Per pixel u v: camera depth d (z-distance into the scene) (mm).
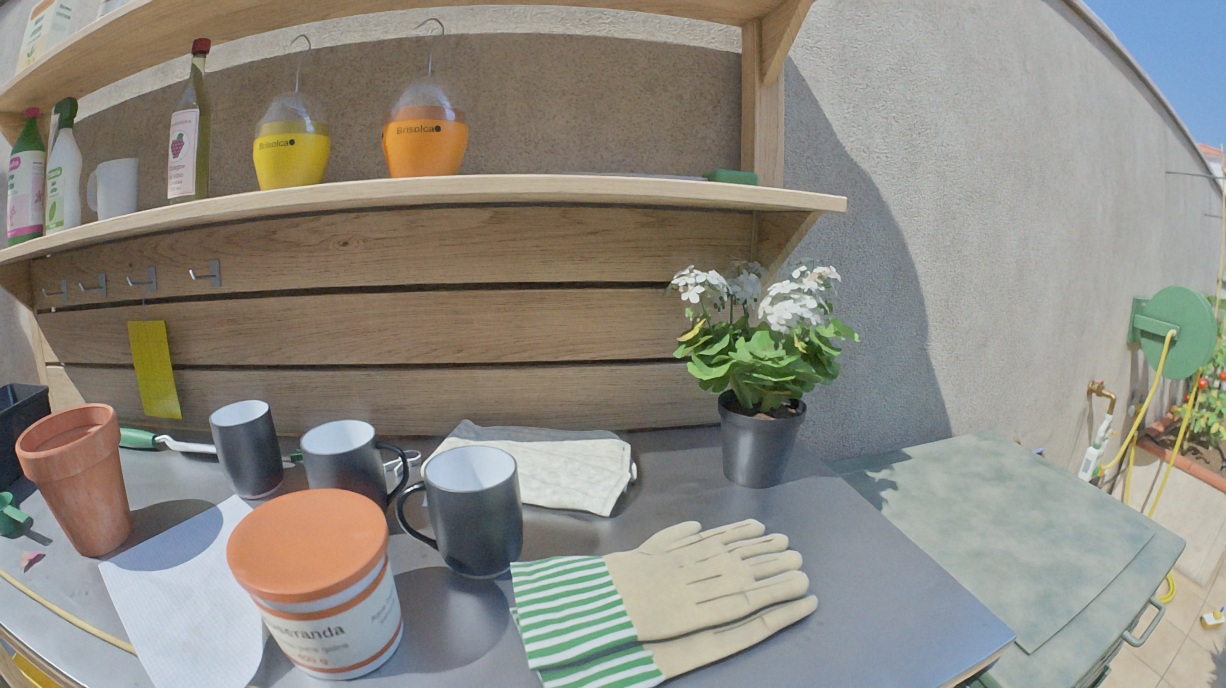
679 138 671
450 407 633
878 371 843
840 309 792
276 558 230
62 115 309
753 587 331
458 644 295
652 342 668
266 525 259
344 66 546
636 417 691
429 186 418
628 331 658
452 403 633
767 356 466
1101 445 1040
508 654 293
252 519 259
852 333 490
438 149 464
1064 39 774
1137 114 914
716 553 377
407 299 588
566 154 646
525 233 600
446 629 309
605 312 645
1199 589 677
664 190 463
